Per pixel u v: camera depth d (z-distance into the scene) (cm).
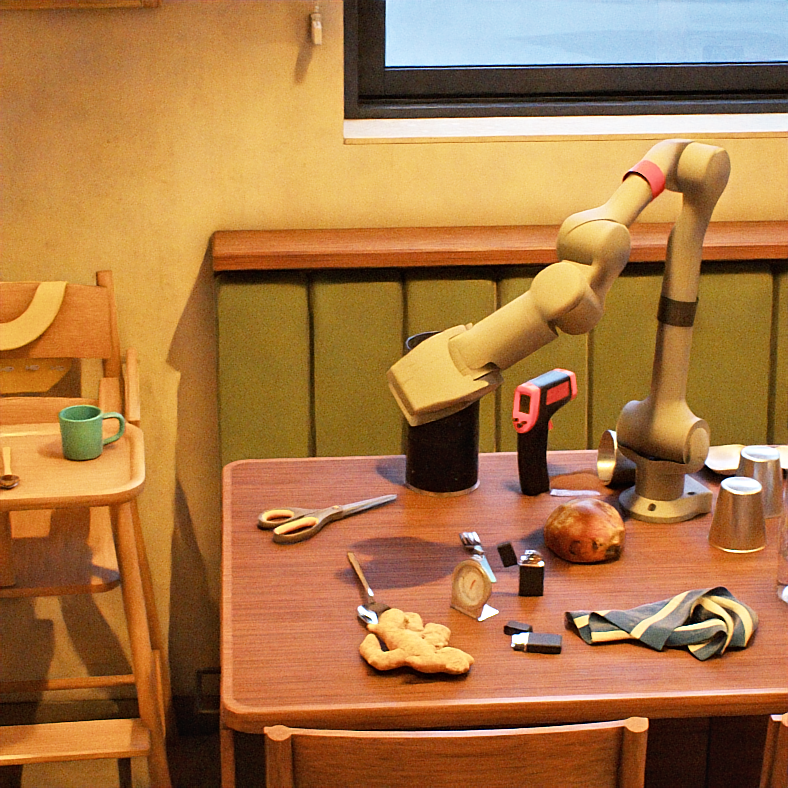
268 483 274.6
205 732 353.8
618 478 272.4
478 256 313.8
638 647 231.6
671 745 309.8
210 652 349.2
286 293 315.1
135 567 291.4
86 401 317.7
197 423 333.7
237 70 313.1
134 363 312.8
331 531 260.4
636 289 319.3
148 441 334.1
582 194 324.7
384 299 316.5
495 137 320.2
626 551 255.2
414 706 219.0
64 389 329.7
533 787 204.9
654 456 263.5
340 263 312.4
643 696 221.2
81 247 321.3
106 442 284.0
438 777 203.1
